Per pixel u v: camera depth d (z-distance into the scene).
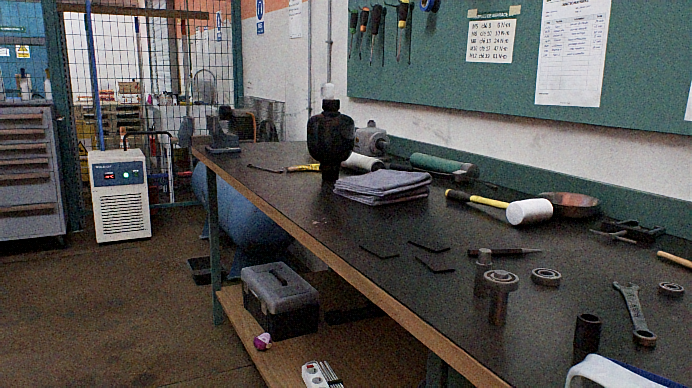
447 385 0.784
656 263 0.966
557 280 0.854
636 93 1.181
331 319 2.174
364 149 2.036
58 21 3.588
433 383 0.818
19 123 3.197
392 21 2.079
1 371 2.114
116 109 9.619
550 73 1.394
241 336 2.067
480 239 1.088
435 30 1.831
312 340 2.044
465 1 1.675
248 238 2.823
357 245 1.038
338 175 1.662
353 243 1.049
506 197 1.461
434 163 1.762
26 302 2.734
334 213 1.268
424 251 1.010
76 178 3.864
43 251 3.489
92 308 2.678
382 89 2.200
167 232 3.936
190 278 3.082
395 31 2.066
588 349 0.654
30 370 2.124
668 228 1.142
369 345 2.014
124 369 2.142
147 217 3.687
